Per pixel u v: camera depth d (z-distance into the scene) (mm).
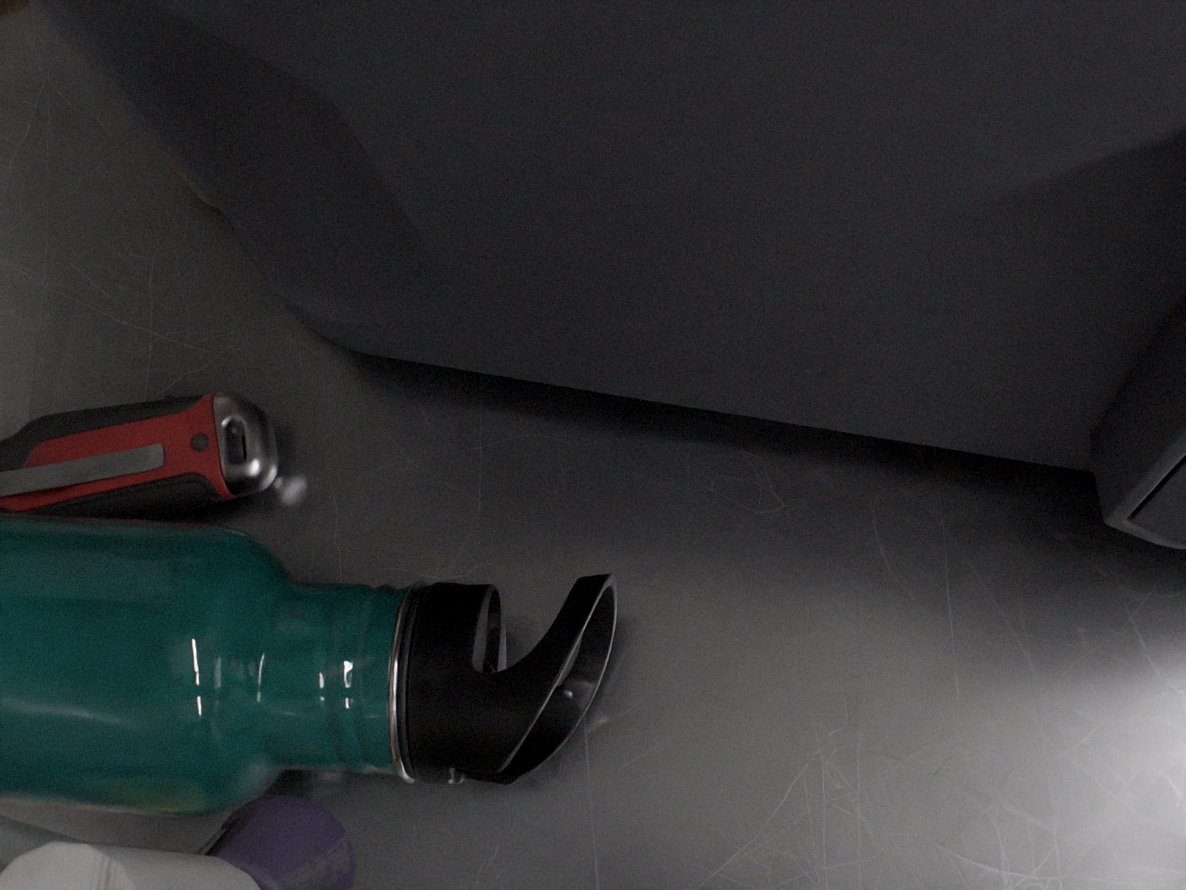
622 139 268
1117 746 415
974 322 321
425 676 379
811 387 389
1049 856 411
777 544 438
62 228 485
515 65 248
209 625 380
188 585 383
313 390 463
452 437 455
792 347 361
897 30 214
